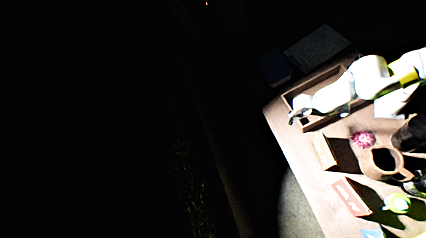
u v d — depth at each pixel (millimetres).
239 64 1377
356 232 828
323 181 944
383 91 457
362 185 877
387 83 443
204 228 1123
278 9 2136
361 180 885
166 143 1225
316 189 944
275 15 2272
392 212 802
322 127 1029
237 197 1581
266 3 2217
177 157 1191
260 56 1331
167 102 1380
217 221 1314
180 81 1946
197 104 1789
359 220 838
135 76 1666
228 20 2134
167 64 1848
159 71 1534
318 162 981
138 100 1485
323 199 919
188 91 1844
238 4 2012
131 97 1542
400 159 723
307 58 1188
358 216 844
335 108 610
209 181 1417
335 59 1122
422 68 406
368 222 823
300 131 1066
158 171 1175
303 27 1276
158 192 1131
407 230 763
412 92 696
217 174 1460
